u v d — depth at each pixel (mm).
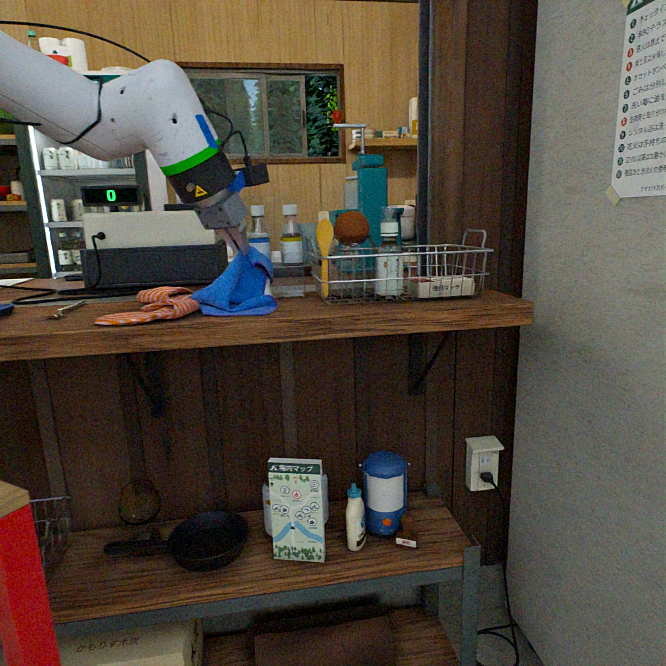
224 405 1103
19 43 645
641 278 743
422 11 1161
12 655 547
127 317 783
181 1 2991
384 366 1143
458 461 1230
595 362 858
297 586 921
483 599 1330
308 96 46538
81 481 1089
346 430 1164
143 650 941
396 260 877
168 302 791
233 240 864
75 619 864
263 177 871
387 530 1015
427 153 1235
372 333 820
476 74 1032
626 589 819
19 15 2878
